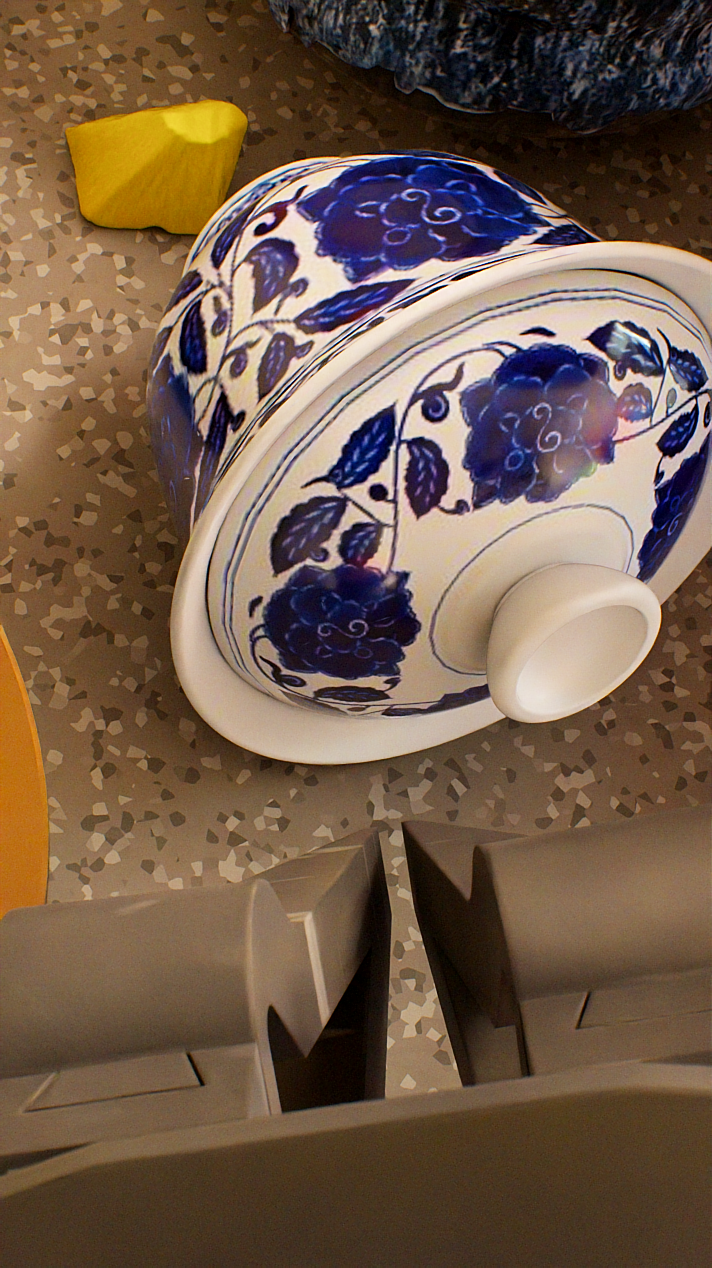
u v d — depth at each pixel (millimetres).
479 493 273
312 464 269
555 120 346
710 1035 133
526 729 340
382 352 266
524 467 273
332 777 331
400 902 325
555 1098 103
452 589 281
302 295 278
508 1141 103
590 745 340
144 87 375
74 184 364
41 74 372
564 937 143
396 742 330
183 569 273
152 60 377
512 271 260
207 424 283
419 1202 104
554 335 270
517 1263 105
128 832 322
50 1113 137
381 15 334
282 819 327
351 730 325
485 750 337
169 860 321
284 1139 103
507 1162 103
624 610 286
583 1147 103
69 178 365
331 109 380
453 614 284
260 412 272
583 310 273
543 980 143
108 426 348
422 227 280
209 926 147
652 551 302
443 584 280
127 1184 104
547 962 143
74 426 347
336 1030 194
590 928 143
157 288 359
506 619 278
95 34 377
